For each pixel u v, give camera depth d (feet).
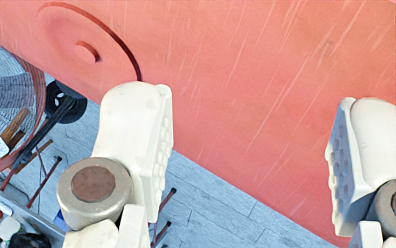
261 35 0.766
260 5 0.721
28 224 10.024
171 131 0.397
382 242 0.300
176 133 1.122
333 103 0.797
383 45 0.663
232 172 1.127
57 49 1.097
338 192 0.363
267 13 0.726
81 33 1.010
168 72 0.962
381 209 0.309
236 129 0.991
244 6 0.739
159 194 0.359
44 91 7.469
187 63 0.912
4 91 7.603
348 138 0.347
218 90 0.925
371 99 0.363
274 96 0.858
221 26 0.795
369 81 0.723
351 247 0.312
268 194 1.119
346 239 1.095
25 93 7.337
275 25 0.736
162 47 0.913
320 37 0.709
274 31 0.746
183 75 0.945
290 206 1.110
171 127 0.394
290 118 0.880
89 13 0.947
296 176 1.008
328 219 1.070
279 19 0.723
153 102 0.359
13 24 1.126
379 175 0.324
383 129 0.345
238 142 1.022
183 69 0.931
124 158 0.332
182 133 1.109
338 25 0.677
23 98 7.735
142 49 0.949
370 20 0.644
